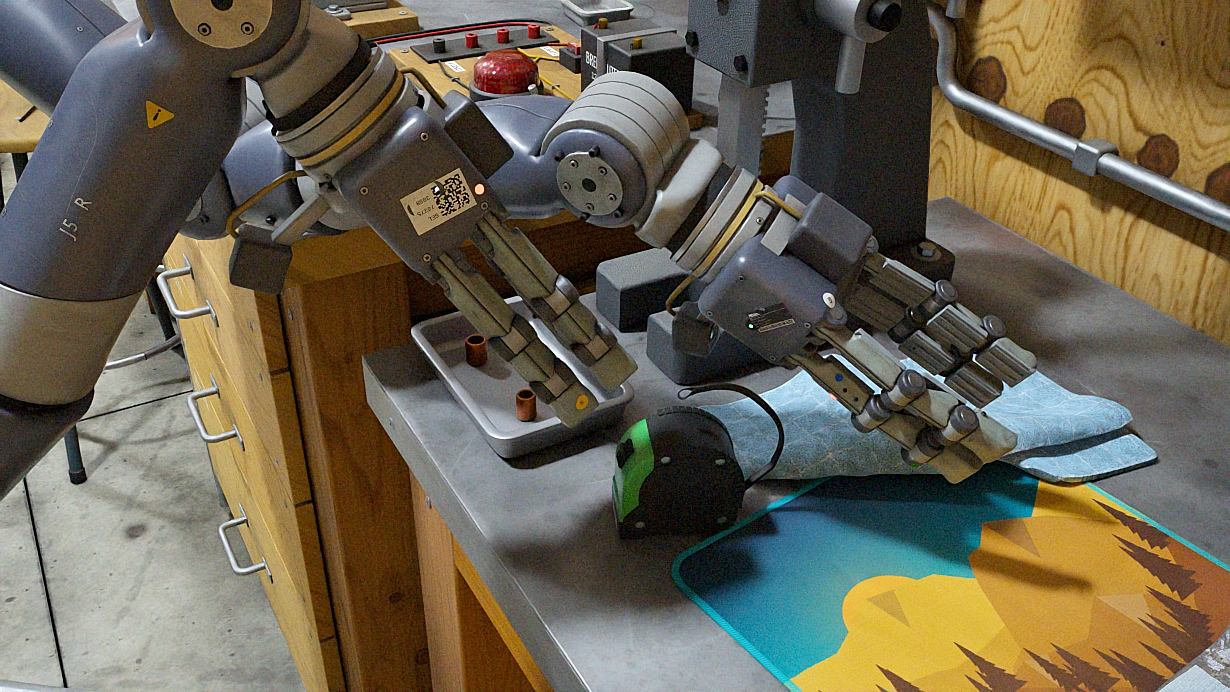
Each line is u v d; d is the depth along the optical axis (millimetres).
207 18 433
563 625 599
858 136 802
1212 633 603
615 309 842
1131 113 878
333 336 889
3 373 484
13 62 713
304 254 809
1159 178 850
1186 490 706
